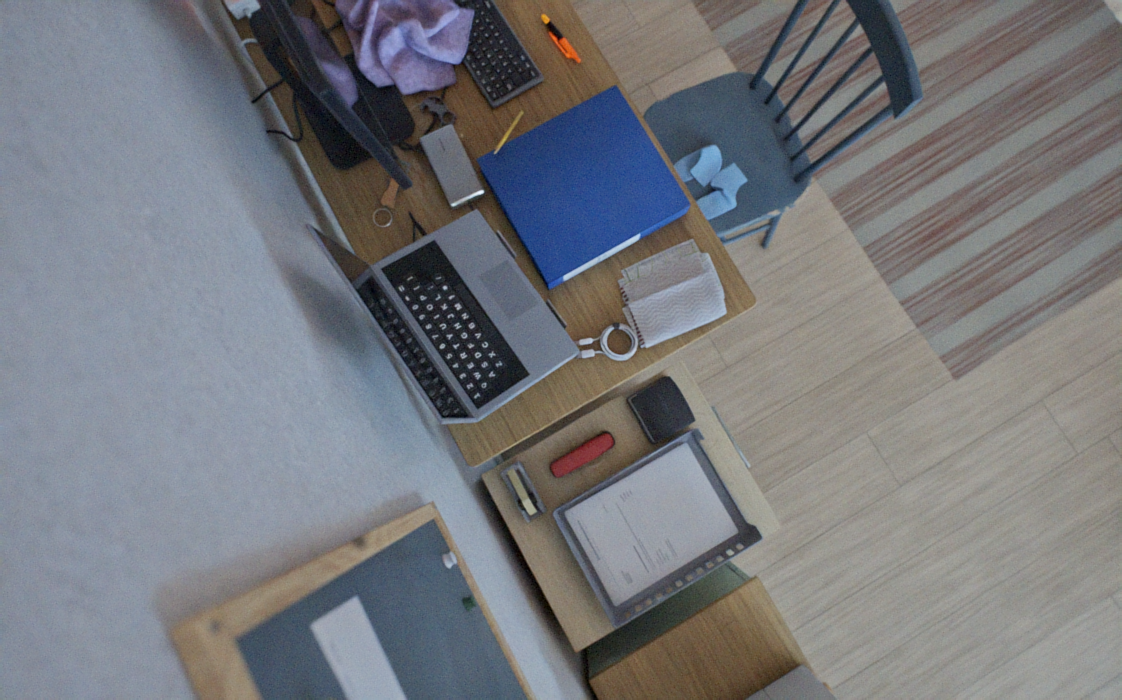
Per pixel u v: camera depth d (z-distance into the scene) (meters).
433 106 1.214
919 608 1.787
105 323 0.405
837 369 1.891
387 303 0.933
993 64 2.034
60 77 0.526
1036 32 2.049
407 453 0.937
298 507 0.520
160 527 0.353
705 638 1.248
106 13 0.716
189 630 0.316
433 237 1.061
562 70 1.239
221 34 1.308
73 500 0.305
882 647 1.771
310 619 0.427
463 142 1.217
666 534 1.232
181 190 0.646
